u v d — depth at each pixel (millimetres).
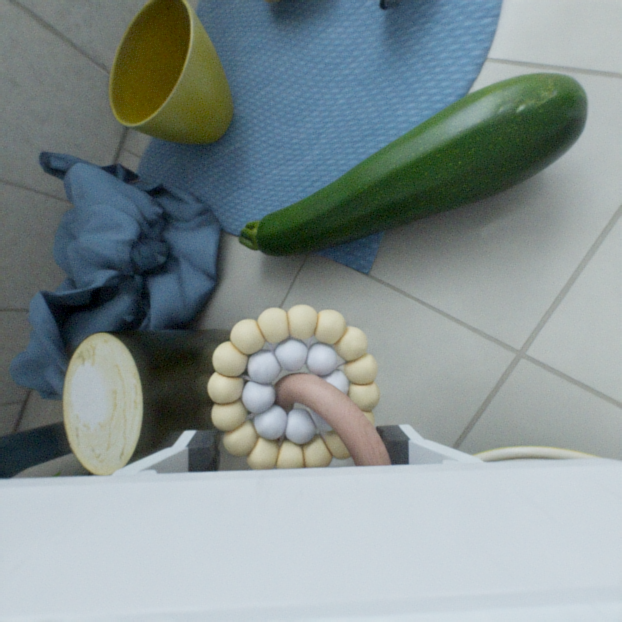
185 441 116
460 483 73
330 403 107
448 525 60
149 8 230
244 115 268
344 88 223
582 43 159
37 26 264
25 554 54
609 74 153
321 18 237
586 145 156
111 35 304
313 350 124
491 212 173
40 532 59
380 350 197
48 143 307
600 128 153
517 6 175
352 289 209
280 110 249
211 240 254
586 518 62
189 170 296
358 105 217
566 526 60
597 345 148
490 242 173
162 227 271
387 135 204
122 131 352
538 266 161
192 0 315
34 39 266
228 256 266
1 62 258
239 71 275
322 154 228
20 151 294
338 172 220
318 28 238
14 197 307
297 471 80
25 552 55
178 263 274
